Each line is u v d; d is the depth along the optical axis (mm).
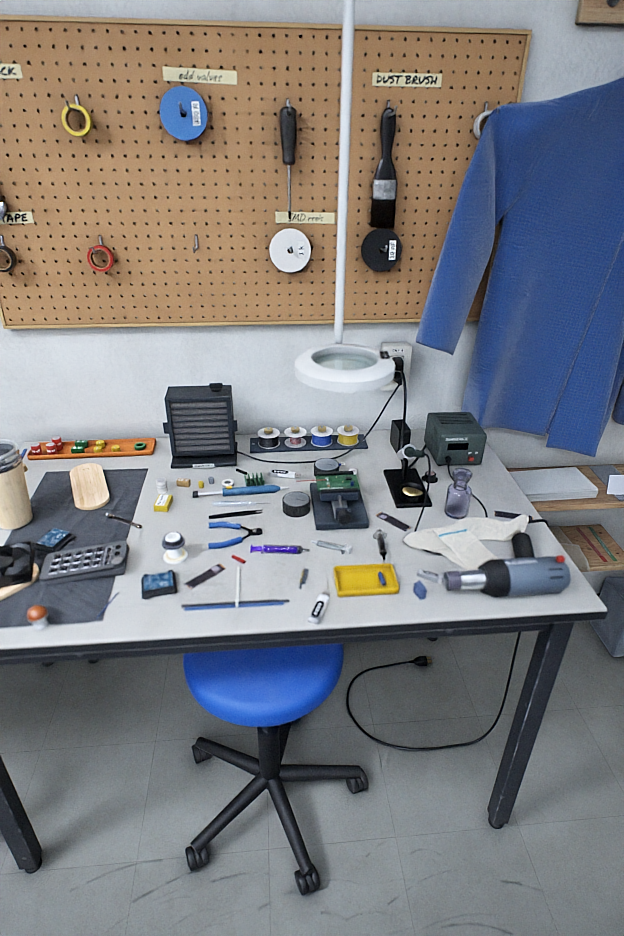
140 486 1322
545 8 1136
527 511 1258
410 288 1372
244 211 1253
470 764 1563
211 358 1435
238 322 1372
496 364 1387
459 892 1303
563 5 1136
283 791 1389
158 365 1431
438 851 1376
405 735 1634
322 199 1255
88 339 1382
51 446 1411
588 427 1481
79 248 1278
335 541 1160
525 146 1157
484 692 1760
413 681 1792
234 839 1393
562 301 1366
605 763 1570
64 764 1549
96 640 935
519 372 1451
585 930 1245
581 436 1495
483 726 1661
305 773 1433
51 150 1162
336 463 1369
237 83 1134
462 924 1251
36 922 1245
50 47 1079
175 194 1223
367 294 1369
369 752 1589
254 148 1194
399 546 1149
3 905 1271
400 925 1248
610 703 1732
